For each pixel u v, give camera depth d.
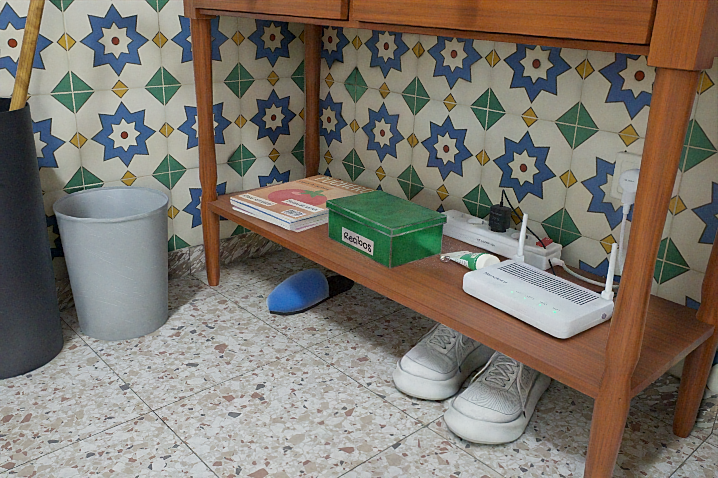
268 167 1.732
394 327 1.427
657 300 1.091
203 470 0.985
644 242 0.750
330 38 1.625
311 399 1.165
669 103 0.692
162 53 1.448
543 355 0.910
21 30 1.247
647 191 0.731
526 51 1.227
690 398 1.067
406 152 1.516
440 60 1.383
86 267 1.264
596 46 0.743
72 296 1.455
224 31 1.535
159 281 1.348
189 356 1.286
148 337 1.350
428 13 0.891
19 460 0.991
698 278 1.082
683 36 0.663
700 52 0.663
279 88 1.685
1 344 1.165
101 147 1.415
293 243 1.281
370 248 1.207
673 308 1.065
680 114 0.693
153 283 1.331
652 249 0.752
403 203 1.282
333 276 1.641
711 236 1.052
